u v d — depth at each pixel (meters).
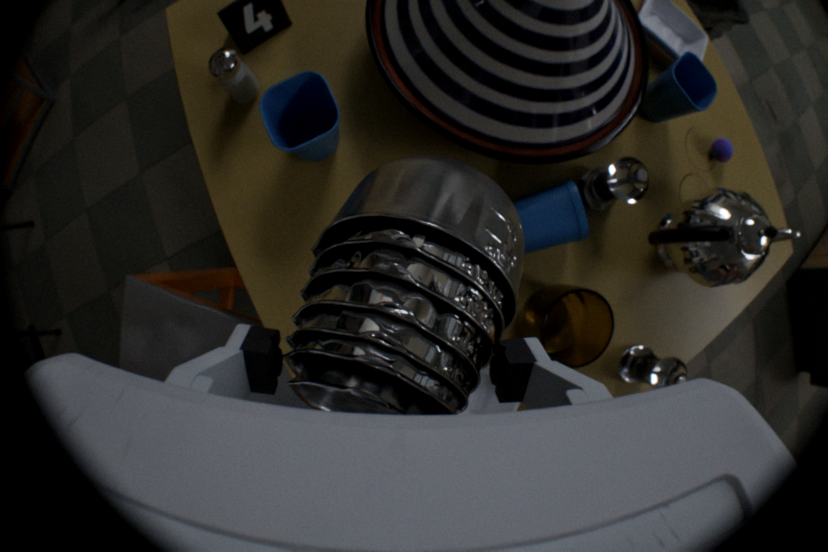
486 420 0.081
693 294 0.453
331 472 0.061
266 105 0.334
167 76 1.137
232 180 0.408
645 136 0.472
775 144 1.404
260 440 0.065
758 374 1.248
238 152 0.413
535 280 0.432
